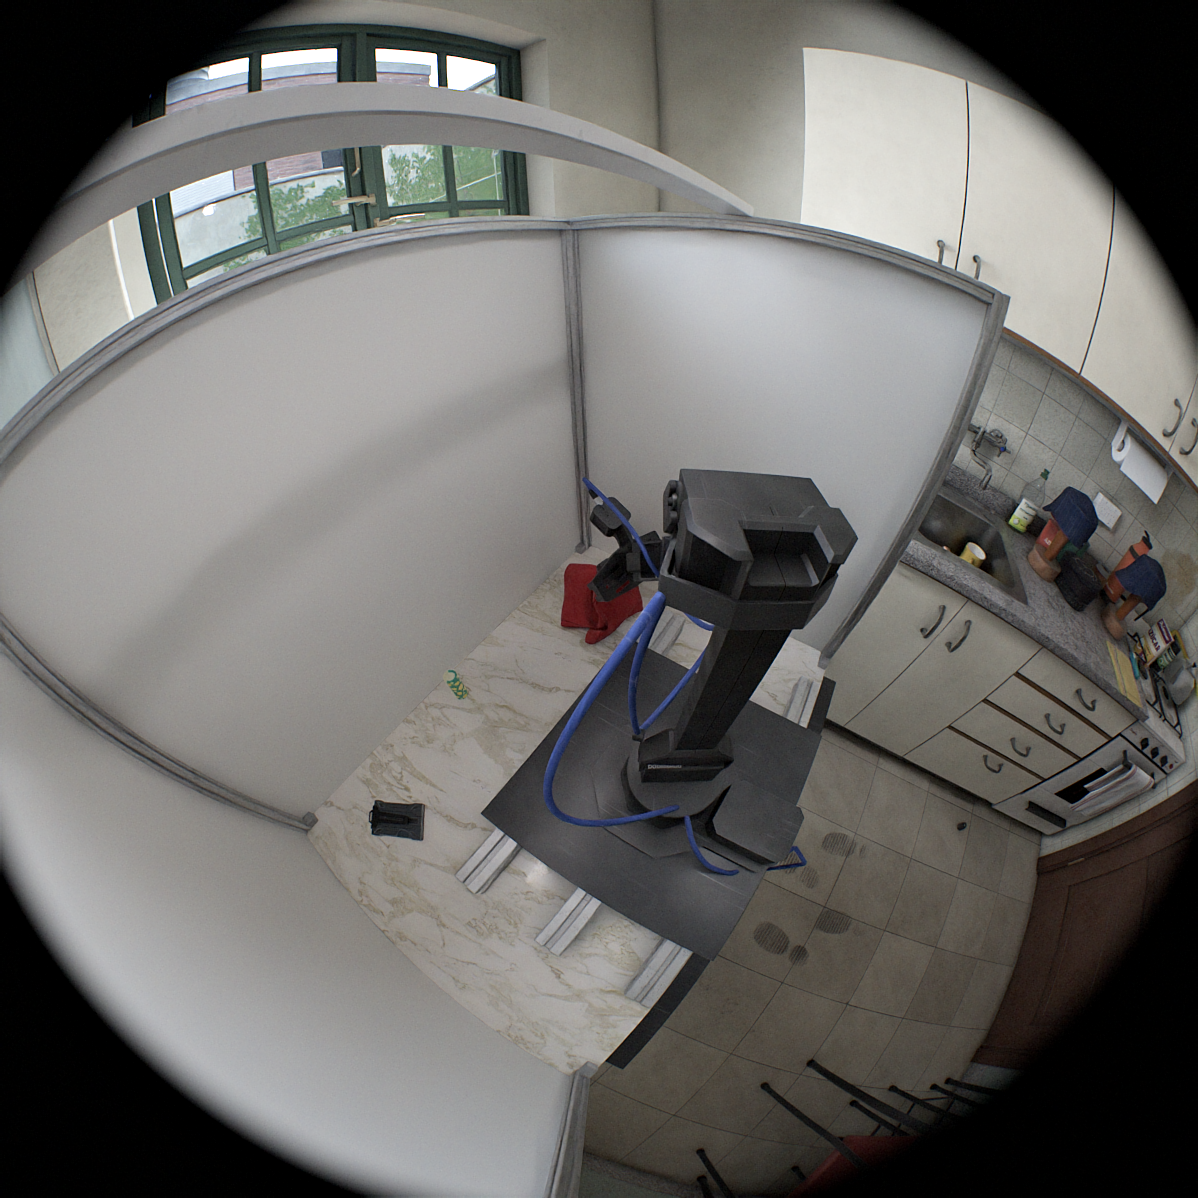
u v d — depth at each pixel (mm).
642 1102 410
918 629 799
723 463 573
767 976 704
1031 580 616
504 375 496
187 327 153
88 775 105
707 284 398
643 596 797
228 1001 73
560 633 740
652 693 597
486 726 610
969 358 251
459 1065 166
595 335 547
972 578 634
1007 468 746
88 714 137
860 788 1111
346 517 391
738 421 512
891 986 542
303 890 304
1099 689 396
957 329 241
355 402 338
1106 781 368
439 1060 160
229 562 281
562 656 704
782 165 611
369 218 452
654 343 503
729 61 368
